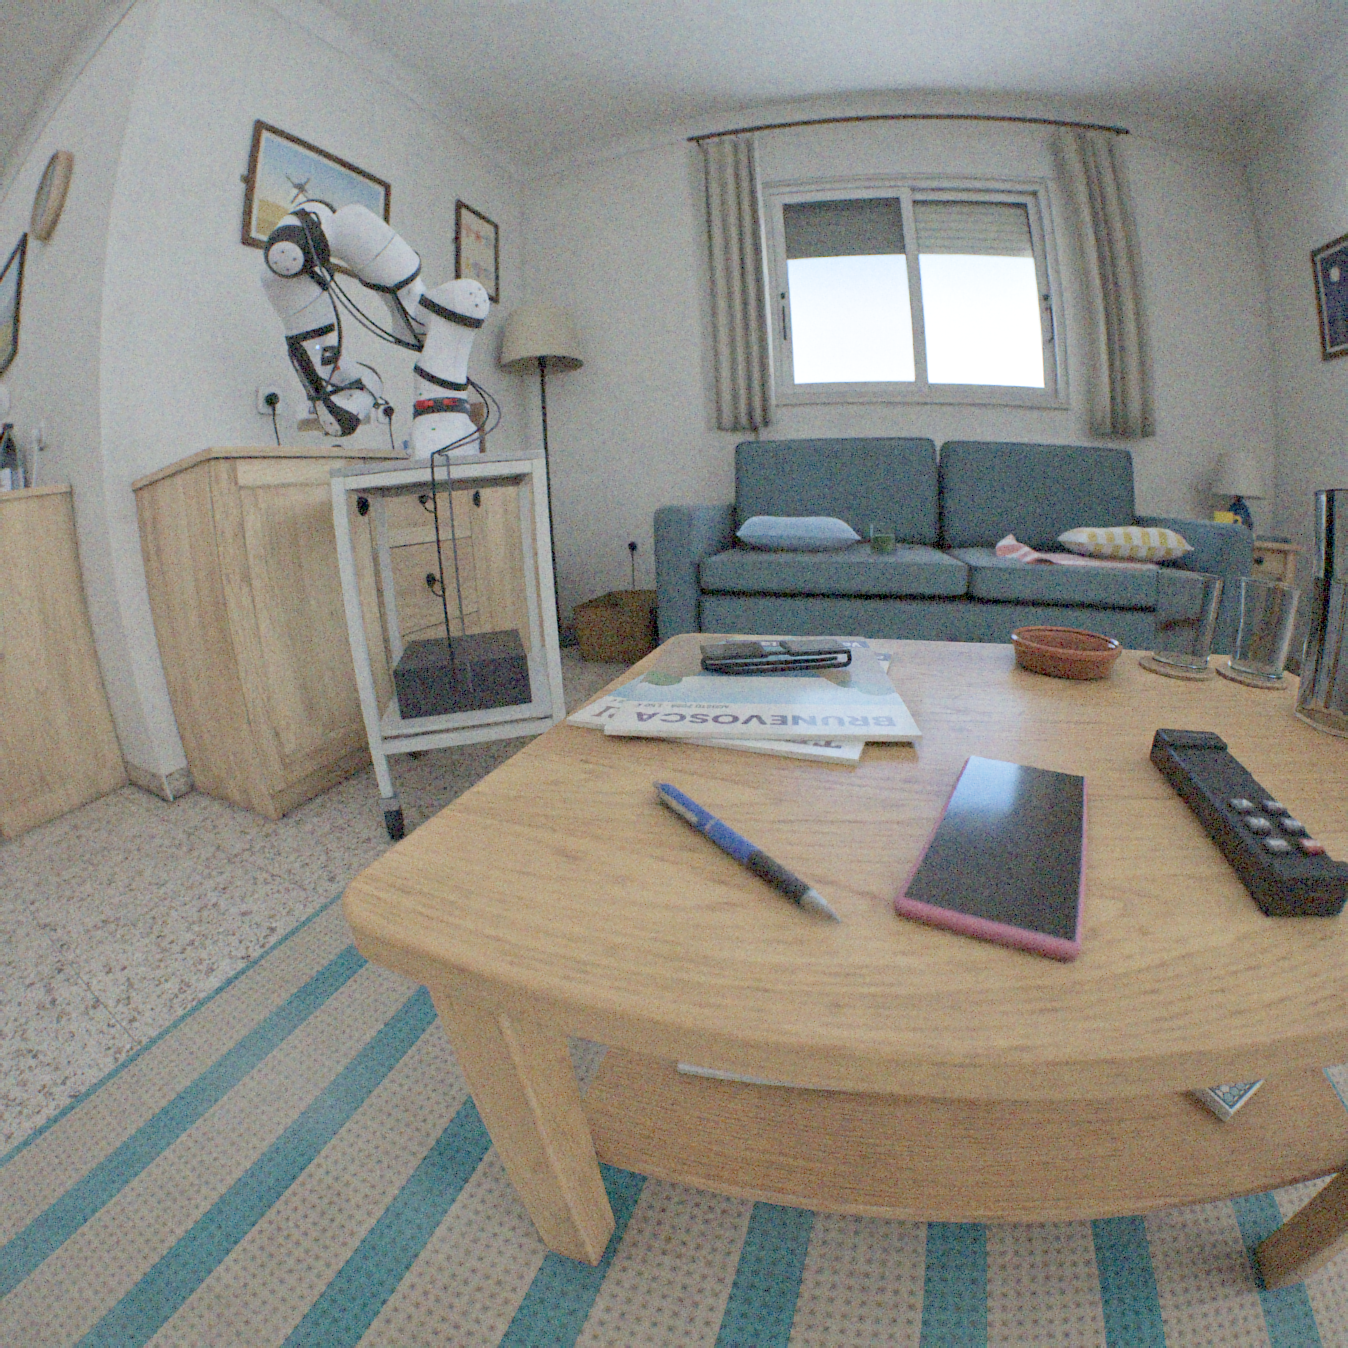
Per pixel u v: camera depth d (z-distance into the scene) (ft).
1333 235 3.033
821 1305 0.919
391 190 5.210
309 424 4.011
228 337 3.821
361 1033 1.872
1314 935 0.419
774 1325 0.880
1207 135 4.112
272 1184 1.155
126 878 2.641
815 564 5.304
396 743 3.275
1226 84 3.051
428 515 4.956
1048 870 0.652
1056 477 5.916
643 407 8.221
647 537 8.755
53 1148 0.928
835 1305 0.913
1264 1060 0.331
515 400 8.474
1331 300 3.460
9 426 3.236
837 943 0.623
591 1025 0.570
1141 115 4.372
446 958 0.622
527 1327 0.877
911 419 7.122
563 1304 0.953
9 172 2.967
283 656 3.547
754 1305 0.943
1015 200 5.808
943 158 5.789
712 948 0.633
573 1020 0.577
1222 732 1.027
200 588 3.182
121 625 3.315
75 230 2.634
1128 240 5.147
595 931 0.670
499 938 0.654
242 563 3.166
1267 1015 0.353
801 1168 1.015
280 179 3.778
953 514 6.422
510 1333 0.854
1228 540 3.928
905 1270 0.974
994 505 6.205
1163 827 0.733
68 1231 0.683
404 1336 0.792
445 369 3.308
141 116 2.265
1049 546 6.111
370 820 3.608
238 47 2.718
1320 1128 0.608
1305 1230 0.479
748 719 1.272
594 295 7.938
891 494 6.626
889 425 7.240
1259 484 4.865
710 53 4.946
